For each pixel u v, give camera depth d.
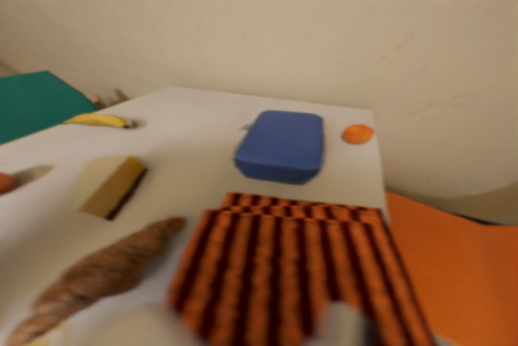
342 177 0.270
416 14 0.301
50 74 0.539
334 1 0.317
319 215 0.207
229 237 0.181
